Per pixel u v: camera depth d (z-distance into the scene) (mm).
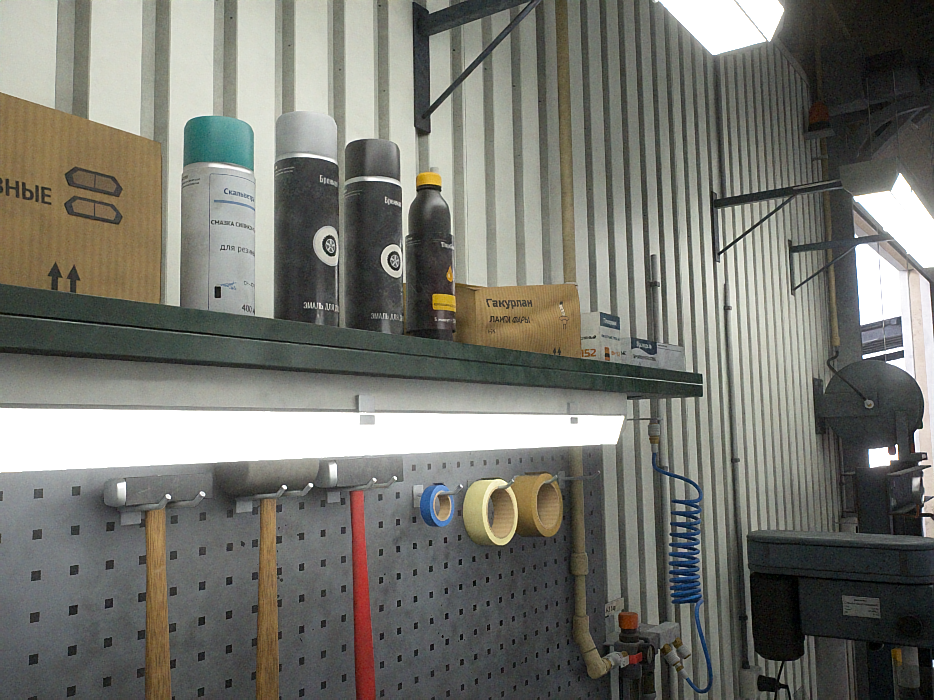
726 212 2684
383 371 904
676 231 2335
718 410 2492
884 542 2236
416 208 1039
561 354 1256
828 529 3468
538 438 1204
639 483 2025
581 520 1648
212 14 1075
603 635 1748
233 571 1004
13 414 597
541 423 1187
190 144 783
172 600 935
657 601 2045
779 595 2393
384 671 1204
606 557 1847
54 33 901
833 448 3624
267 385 782
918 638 2191
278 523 1066
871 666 2666
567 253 1699
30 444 612
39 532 821
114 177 683
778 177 3216
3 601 790
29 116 629
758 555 2415
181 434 711
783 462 3006
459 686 1342
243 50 1112
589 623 1703
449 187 1468
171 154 1010
